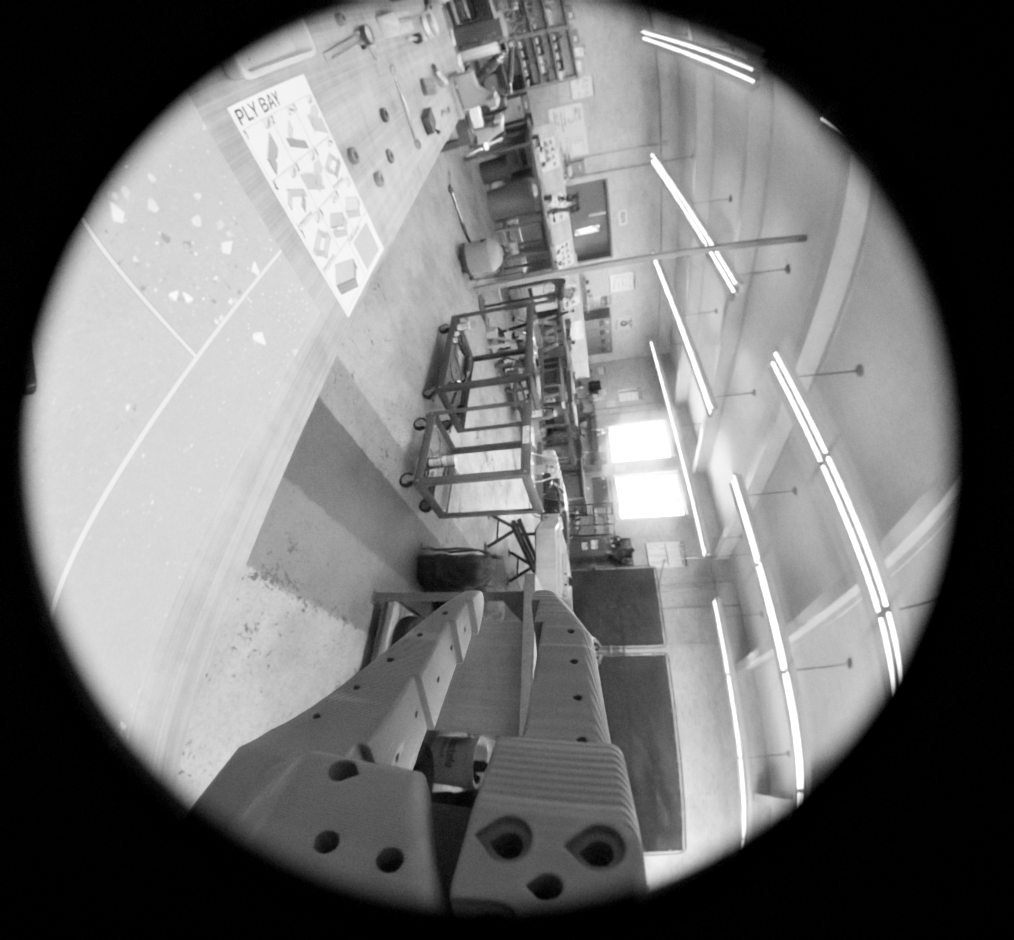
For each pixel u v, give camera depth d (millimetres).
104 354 229
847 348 3479
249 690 1279
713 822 5479
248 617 1330
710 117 5555
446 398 2993
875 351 3057
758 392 5824
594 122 7486
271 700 1363
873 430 3221
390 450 2457
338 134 524
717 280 6955
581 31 6201
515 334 7035
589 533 9200
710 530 8500
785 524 5274
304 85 445
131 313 248
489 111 1936
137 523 243
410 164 781
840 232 2927
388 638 1946
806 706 4599
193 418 294
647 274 10046
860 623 3495
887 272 2689
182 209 287
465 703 1976
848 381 3536
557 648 88
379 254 623
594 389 11745
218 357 321
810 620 4050
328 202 494
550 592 112
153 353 264
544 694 75
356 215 562
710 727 6393
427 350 3199
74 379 209
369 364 2316
